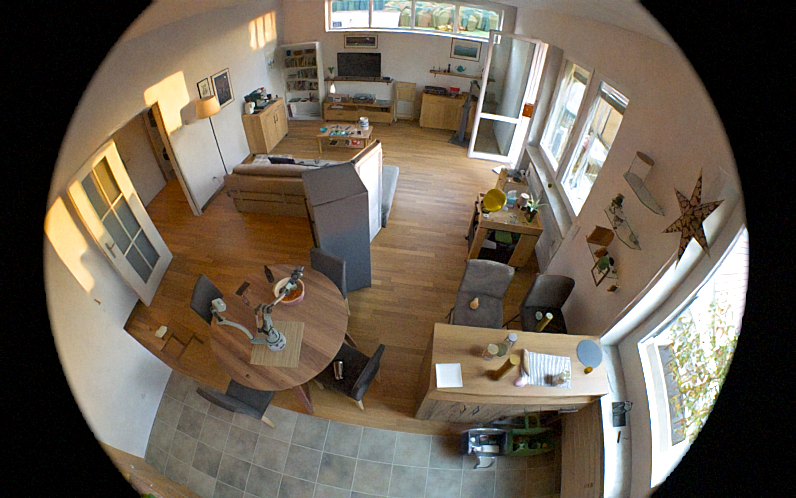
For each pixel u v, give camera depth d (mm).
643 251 1498
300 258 3627
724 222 893
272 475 1960
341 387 2161
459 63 5385
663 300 1436
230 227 3963
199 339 2681
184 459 1870
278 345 1993
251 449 2094
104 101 1765
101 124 1850
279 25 4876
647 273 1436
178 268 3403
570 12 1998
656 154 1347
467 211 4376
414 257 3715
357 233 2683
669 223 1250
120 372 1711
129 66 1919
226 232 3891
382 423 2381
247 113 4674
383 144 5694
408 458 2171
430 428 2360
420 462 2148
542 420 2261
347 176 2538
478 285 2479
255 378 1866
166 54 2446
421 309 3212
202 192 4084
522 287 3455
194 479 1757
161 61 2418
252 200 3960
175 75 2786
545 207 3452
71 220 1712
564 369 1678
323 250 2659
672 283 1308
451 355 1763
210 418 2221
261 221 4063
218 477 1840
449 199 4552
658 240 1351
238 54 3986
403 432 2331
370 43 5271
